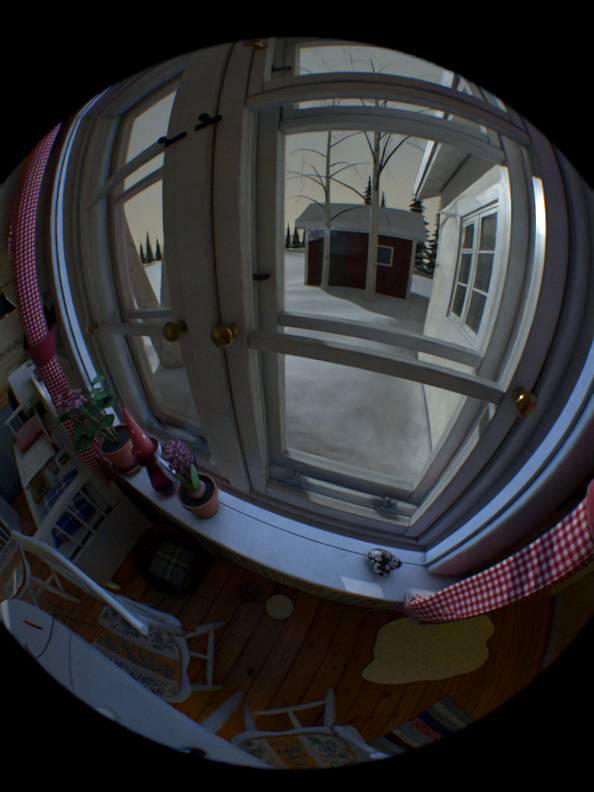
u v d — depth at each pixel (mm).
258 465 469
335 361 273
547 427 159
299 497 491
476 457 261
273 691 432
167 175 176
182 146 134
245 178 178
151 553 989
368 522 452
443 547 340
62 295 336
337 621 781
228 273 251
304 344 276
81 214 241
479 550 256
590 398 87
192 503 451
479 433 249
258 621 781
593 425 83
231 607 832
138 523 949
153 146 138
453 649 469
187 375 392
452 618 195
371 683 436
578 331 98
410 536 435
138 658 273
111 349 495
